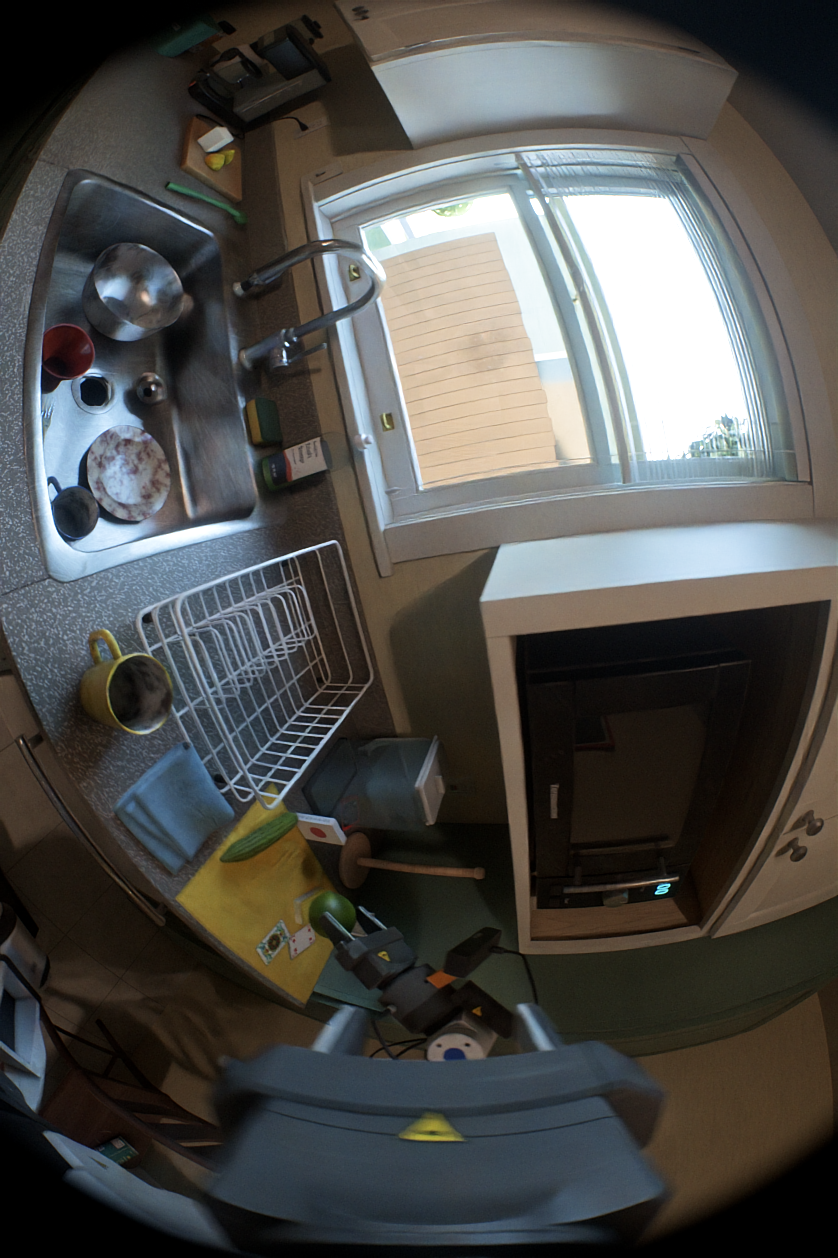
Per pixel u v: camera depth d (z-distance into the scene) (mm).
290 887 577
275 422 642
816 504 449
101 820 292
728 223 259
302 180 431
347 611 810
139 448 542
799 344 332
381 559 737
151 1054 491
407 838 969
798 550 282
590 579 328
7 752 597
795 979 231
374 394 708
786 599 245
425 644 814
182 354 557
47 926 501
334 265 561
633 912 561
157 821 357
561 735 370
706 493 535
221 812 440
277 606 685
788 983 235
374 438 723
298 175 426
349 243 317
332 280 554
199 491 664
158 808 365
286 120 305
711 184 211
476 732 863
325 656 831
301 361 628
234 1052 612
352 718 914
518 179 404
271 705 636
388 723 893
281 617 694
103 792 305
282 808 613
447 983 315
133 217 245
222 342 535
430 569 750
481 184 431
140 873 323
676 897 549
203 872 411
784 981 245
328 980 561
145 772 370
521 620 328
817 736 266
